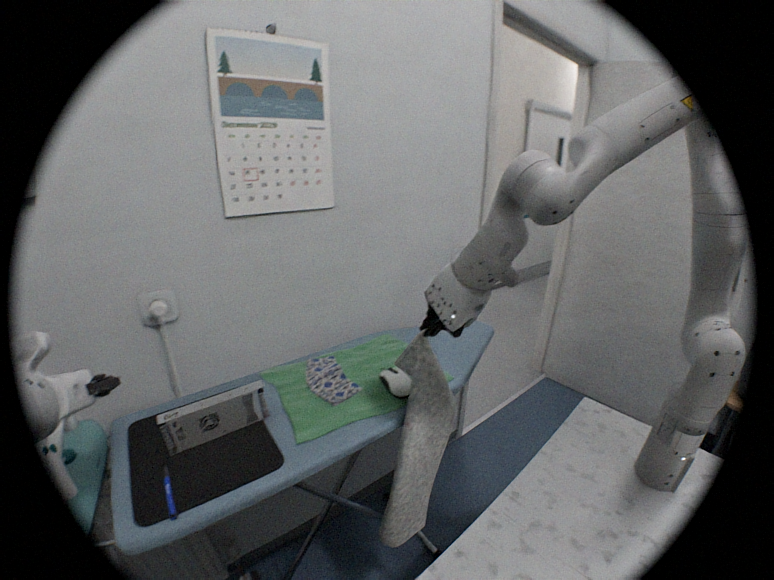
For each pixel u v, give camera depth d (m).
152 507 0.486
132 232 0.659
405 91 0.952
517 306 3.545
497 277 0.503
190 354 0.817
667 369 1.663
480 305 0.556
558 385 2.223
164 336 0.765
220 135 0.699
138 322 0.719
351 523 1.338
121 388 0.733
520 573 0.427
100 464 0.548
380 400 0.764
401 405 0.747
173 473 0.556
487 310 3.447
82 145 0.549
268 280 0.885
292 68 0.740
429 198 1.143
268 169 0.788
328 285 1.005
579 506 0.522
